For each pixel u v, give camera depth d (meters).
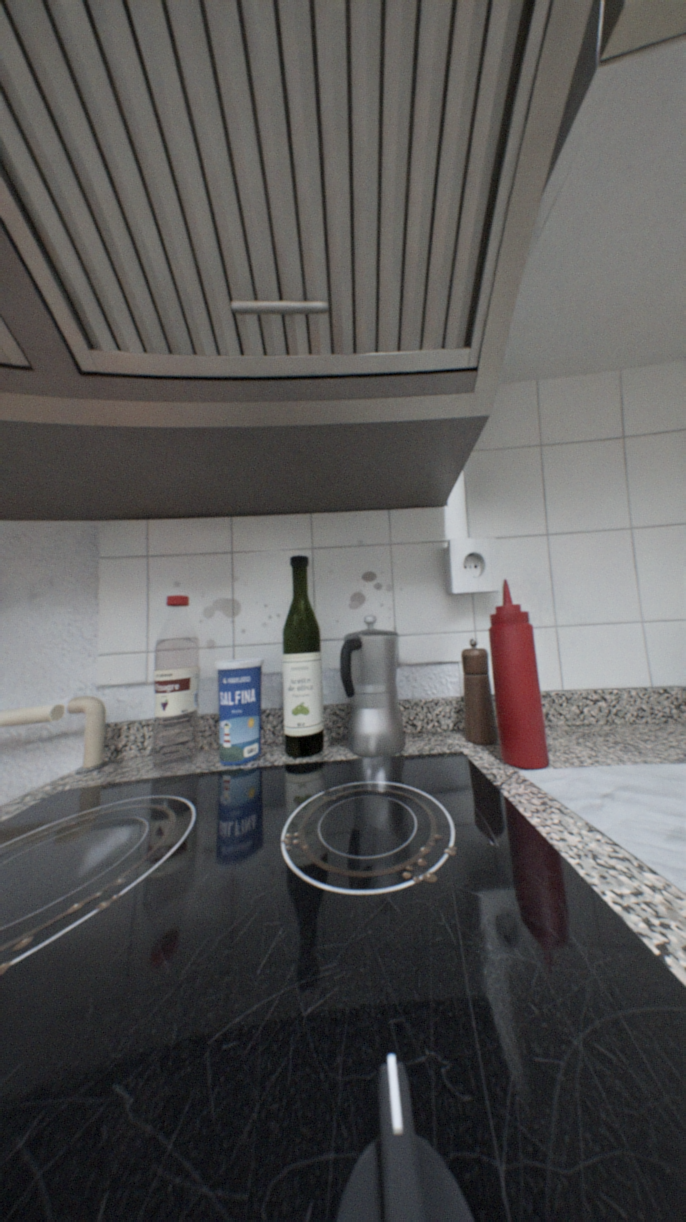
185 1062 0.145
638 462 0.607
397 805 0.310
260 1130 0.126
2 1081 0.155
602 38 0.317
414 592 0.578
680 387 0.619
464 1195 0.113
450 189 0.306
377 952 0.174
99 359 0.358
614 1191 0.116
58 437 0.407
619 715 0.557
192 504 0.543
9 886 0.265
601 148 0.356
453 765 0.394
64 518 0.571
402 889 0.212
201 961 0.180
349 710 0.547
